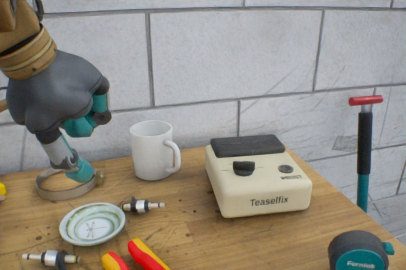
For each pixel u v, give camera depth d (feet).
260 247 1.572
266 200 1.714
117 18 2.053
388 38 2.720
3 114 2.079
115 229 1.630
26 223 1.721
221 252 1.545
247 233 1.663
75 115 1.109
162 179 2.124
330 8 2.477
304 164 2.294
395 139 3.244
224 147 1.978
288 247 1.570
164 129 2.195
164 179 2.124
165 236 1.644
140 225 1.719
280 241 1.608
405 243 4.096
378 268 1.279
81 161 1.264
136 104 2.319
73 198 1.931
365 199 2.835
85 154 2.357
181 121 2.474
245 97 2.576
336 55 2.637
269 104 2.639
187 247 1.575
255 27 2.343
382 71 2.844
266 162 1.906
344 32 2.572
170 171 2.059
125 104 2.296
